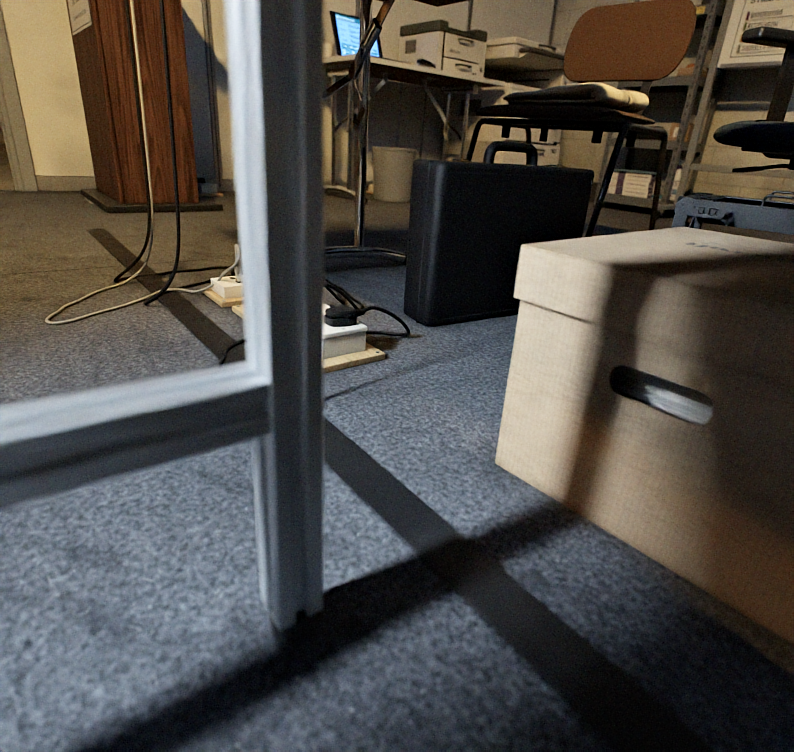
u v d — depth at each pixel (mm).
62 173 2509
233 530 485
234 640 381
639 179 3523
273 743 319
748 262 509
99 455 251
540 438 559
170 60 2025
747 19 2870
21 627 378
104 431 244
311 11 234
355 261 1569
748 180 3291
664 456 458
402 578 446
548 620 414
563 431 534
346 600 421
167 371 785
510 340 1021
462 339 1007
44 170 2462
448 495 557
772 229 896
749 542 421
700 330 408
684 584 463
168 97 906
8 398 678
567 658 384
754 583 425
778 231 892
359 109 1301
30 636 372
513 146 1050
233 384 283
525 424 571
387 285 1338
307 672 362
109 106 1964
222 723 327
